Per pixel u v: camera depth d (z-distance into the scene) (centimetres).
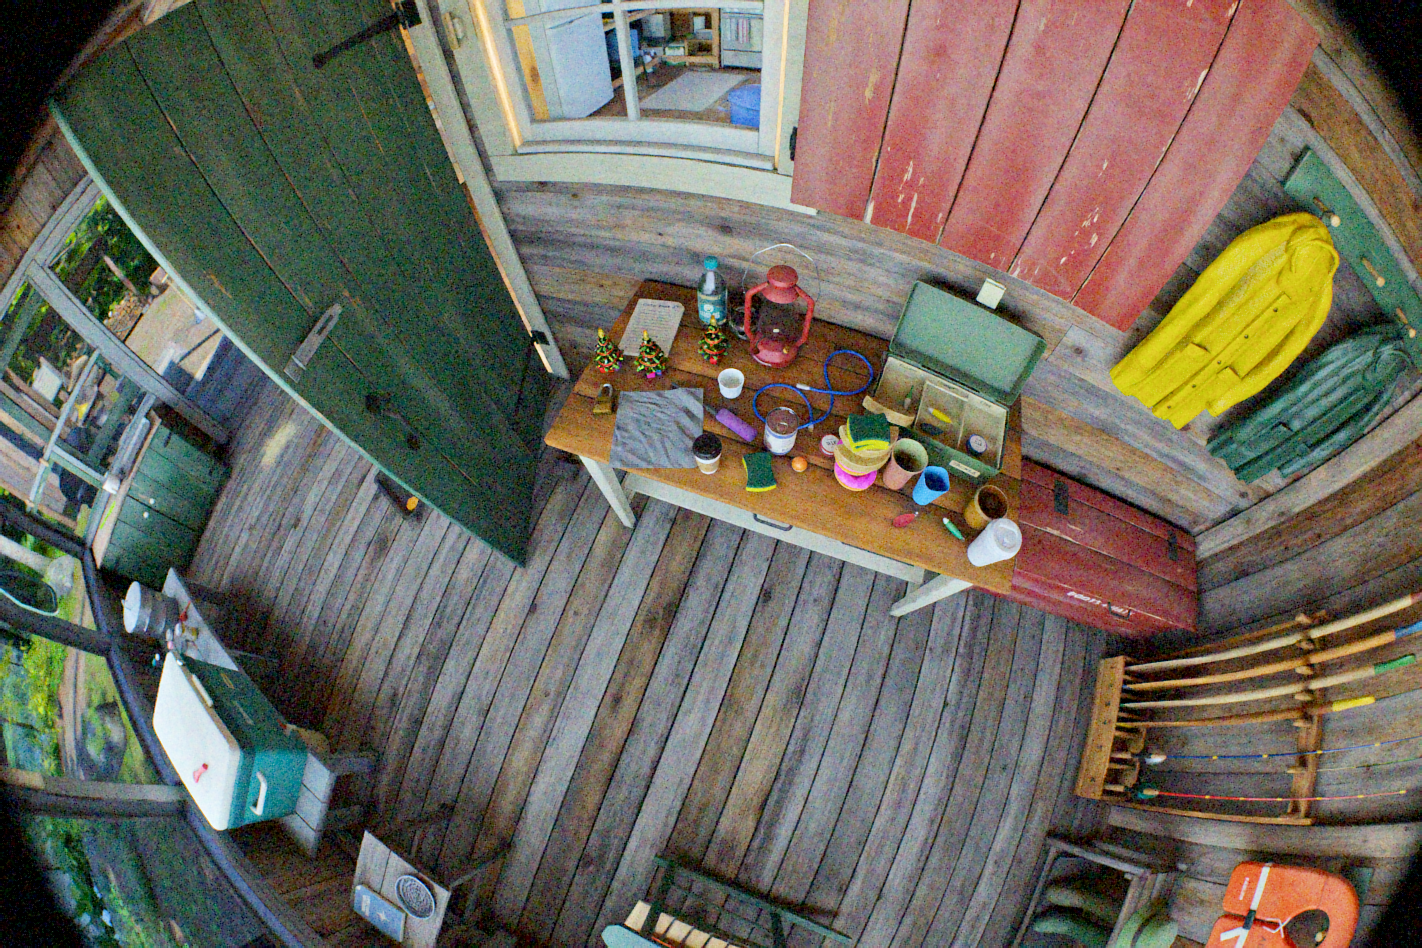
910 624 166.0
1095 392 107.9
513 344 166.5
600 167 101.0
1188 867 66.1
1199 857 68.1
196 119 21.8
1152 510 135.8
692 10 349.0
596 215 120.4
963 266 95.6
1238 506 105.6
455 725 149.8
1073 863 112.2
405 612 167.7
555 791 141.6
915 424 104.1
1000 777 139.0
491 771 143.3
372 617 166.2
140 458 122.4
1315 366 44.9
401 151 79.4
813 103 65.0
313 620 163.8
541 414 199.3
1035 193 61.8
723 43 384.4
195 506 170.9
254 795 75.9
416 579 173.8
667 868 120.8
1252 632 83.7
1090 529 132.5
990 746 144.6
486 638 164.7
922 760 144.6
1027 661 157.2
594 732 151.4
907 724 150.7
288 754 94.1
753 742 150.2
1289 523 82.1
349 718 146.8
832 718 153.0
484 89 81.0
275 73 32.7
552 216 124.4
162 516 144.4
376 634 163.1
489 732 149.6
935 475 102.2
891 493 107.7
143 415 131.6
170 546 152.3
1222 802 71.9
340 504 188.5
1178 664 112.3
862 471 100.8
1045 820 128.7
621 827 136.9
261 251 46.5
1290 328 44.5
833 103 63.7
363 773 137.3
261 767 81.0
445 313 115.5
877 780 142.7
